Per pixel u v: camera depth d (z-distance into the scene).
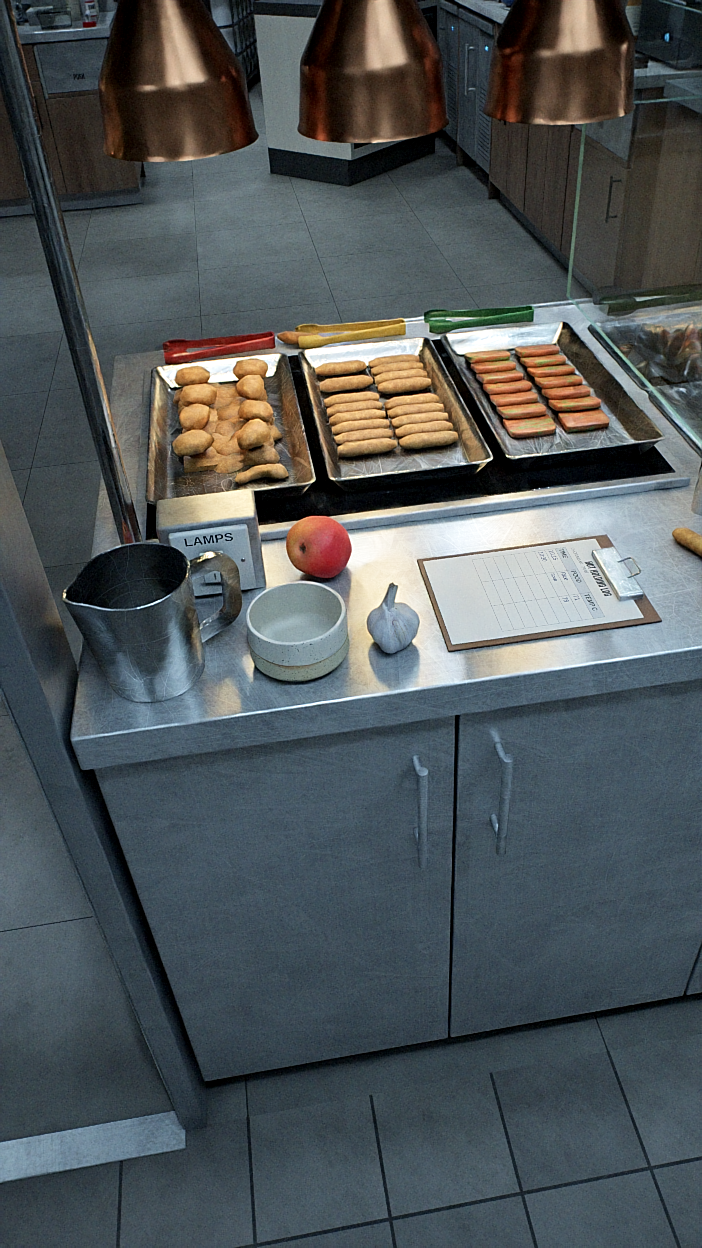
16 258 4.820
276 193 5.505
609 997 1.454
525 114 1.060
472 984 1.360
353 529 1.150
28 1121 1.490
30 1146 1.459
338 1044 1.414
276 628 0.993
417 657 0.963
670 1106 1.459
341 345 1.579
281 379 1.420
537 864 1.190
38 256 4.827
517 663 0.948
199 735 0.920
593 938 1.330
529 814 1.119
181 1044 1.334
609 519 1.139
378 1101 1.487
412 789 1.055
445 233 4.785
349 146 5.385
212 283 4.392
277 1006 1.314
